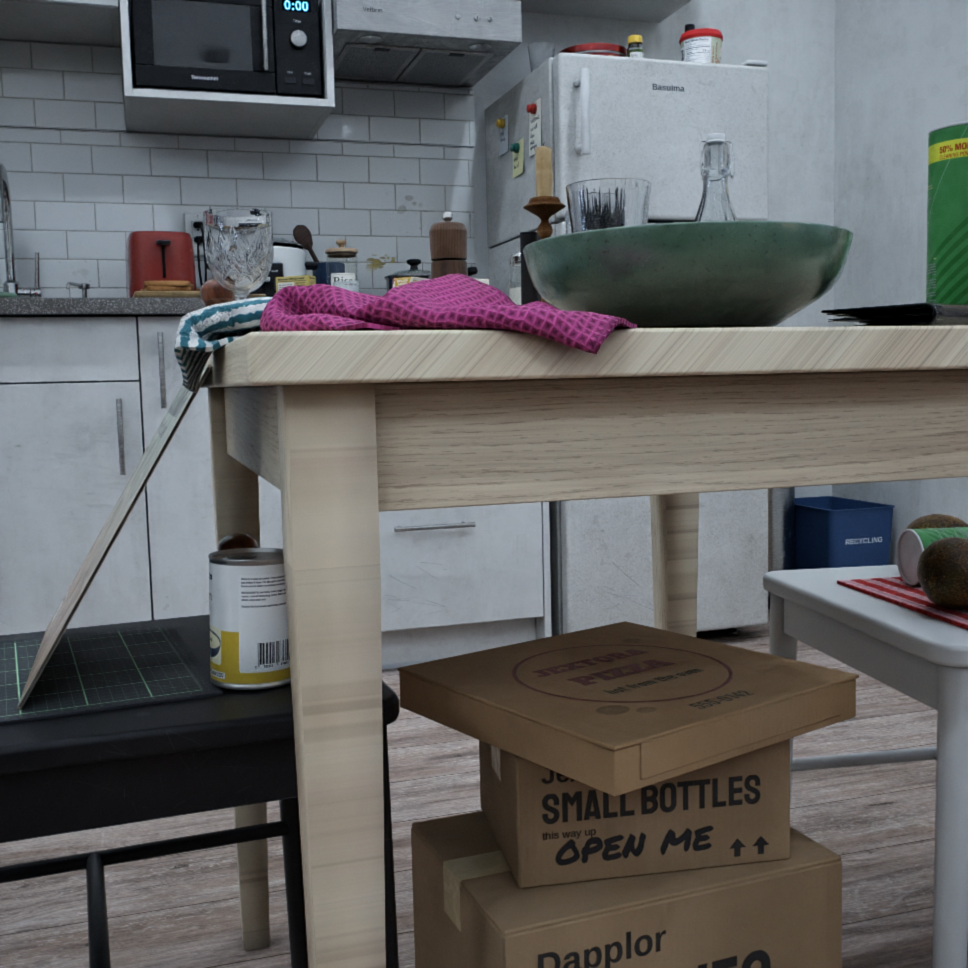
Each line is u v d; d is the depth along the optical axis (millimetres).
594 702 1009
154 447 1018
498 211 3123
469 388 693
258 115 2803
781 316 811
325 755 670
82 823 823
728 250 733
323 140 3102
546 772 1010
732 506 2881
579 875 1025
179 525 2496
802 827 1724
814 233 750
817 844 1098
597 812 1023
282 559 923
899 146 3312
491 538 2727
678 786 1035
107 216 2946
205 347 756
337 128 3111
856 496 3599
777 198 3567
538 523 2762
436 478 691
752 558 2913
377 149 3150
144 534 2475
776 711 1006
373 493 663
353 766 676
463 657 1185
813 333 719
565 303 821
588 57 2658
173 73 2634
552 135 2714
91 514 2437
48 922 1473
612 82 2681
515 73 3266
